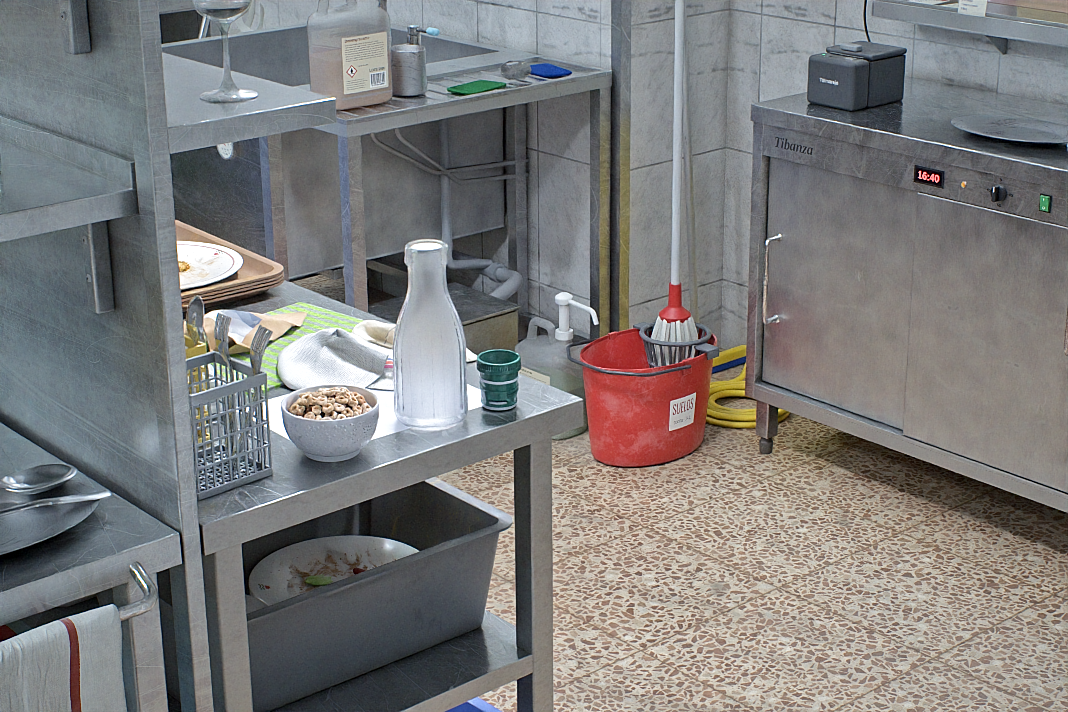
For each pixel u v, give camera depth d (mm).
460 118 4977
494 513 2676
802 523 4173
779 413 4725
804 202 4247
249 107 2137
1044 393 3834
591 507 4267
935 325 4011
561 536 4124
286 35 5380
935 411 4066
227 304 2923
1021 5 4328
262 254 4731
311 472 2297
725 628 3716
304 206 4714
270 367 2639
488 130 5053
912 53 4525
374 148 4814
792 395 4397
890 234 4076
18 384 2414
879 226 4095
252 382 2232
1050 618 3740
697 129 4986
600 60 4792
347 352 2624
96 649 2028
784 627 3717
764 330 4440
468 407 2496
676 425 4466
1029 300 3808
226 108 2133
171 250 2034
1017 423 3904
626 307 4977
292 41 5399
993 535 4104
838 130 4081
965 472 4039
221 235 4867
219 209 4844
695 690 3489
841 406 4306
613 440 4444
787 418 4767
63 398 2318
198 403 2183
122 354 2164
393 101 4470
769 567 3969
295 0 5796
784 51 4838
